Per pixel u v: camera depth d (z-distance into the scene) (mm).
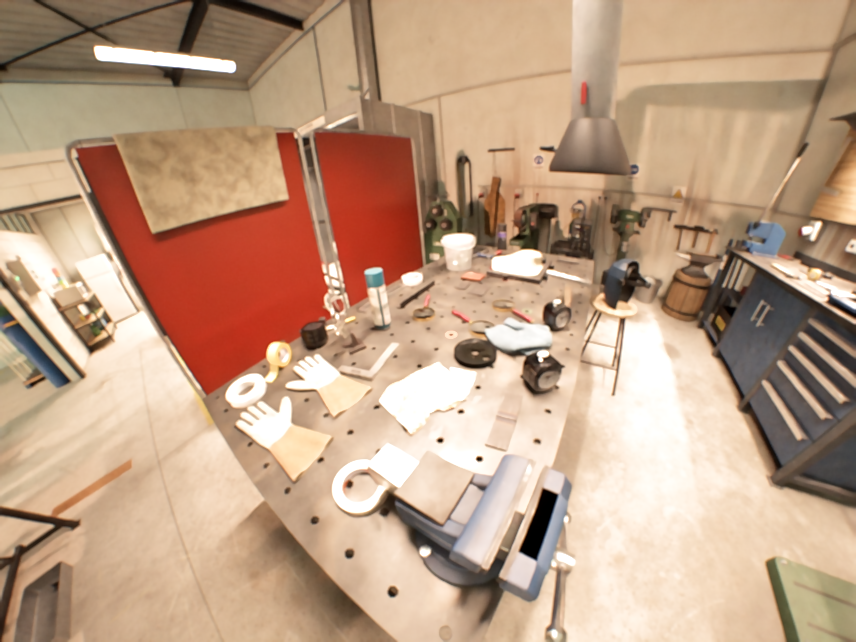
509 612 723
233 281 1467
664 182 2201
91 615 609
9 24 1464
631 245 2741
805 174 1287
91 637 550
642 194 2391
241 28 3185
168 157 950
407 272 2993
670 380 1610
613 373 1783
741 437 1095
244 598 770
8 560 648
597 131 638
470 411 633
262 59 4320
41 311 2045
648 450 1197
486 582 314
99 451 1378
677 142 1942
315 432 594
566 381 678
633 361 1860
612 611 654
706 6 1256
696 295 2087
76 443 1427
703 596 604
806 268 1168
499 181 3281
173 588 759
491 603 288
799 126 1273
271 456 544
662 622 582
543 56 2216
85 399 1927
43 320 2012
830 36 898
